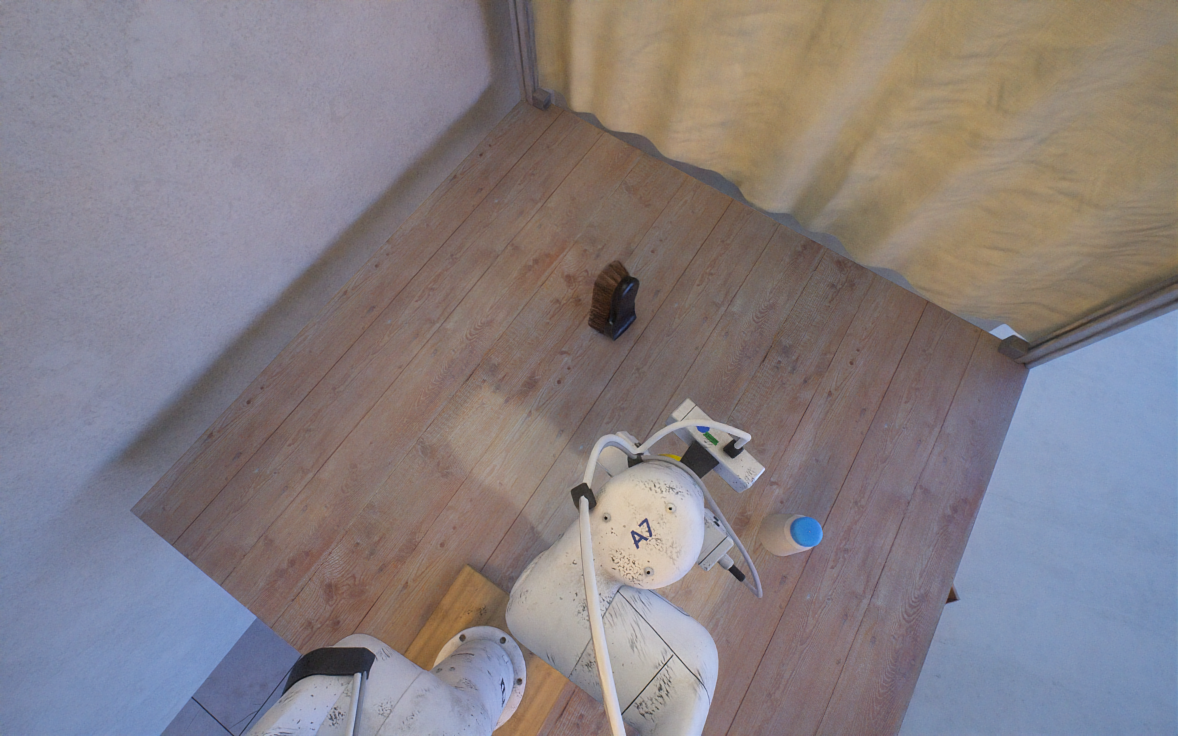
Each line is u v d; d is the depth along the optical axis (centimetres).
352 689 40.0
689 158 100.1
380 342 86.4
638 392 84.5
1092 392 188.4
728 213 97.6
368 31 77.9
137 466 85.3
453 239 94.0
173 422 86.6
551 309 89.4
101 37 52.4
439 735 40.3
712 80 83.1
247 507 76.5
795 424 83.2
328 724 39.6
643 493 31.1
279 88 71.0
